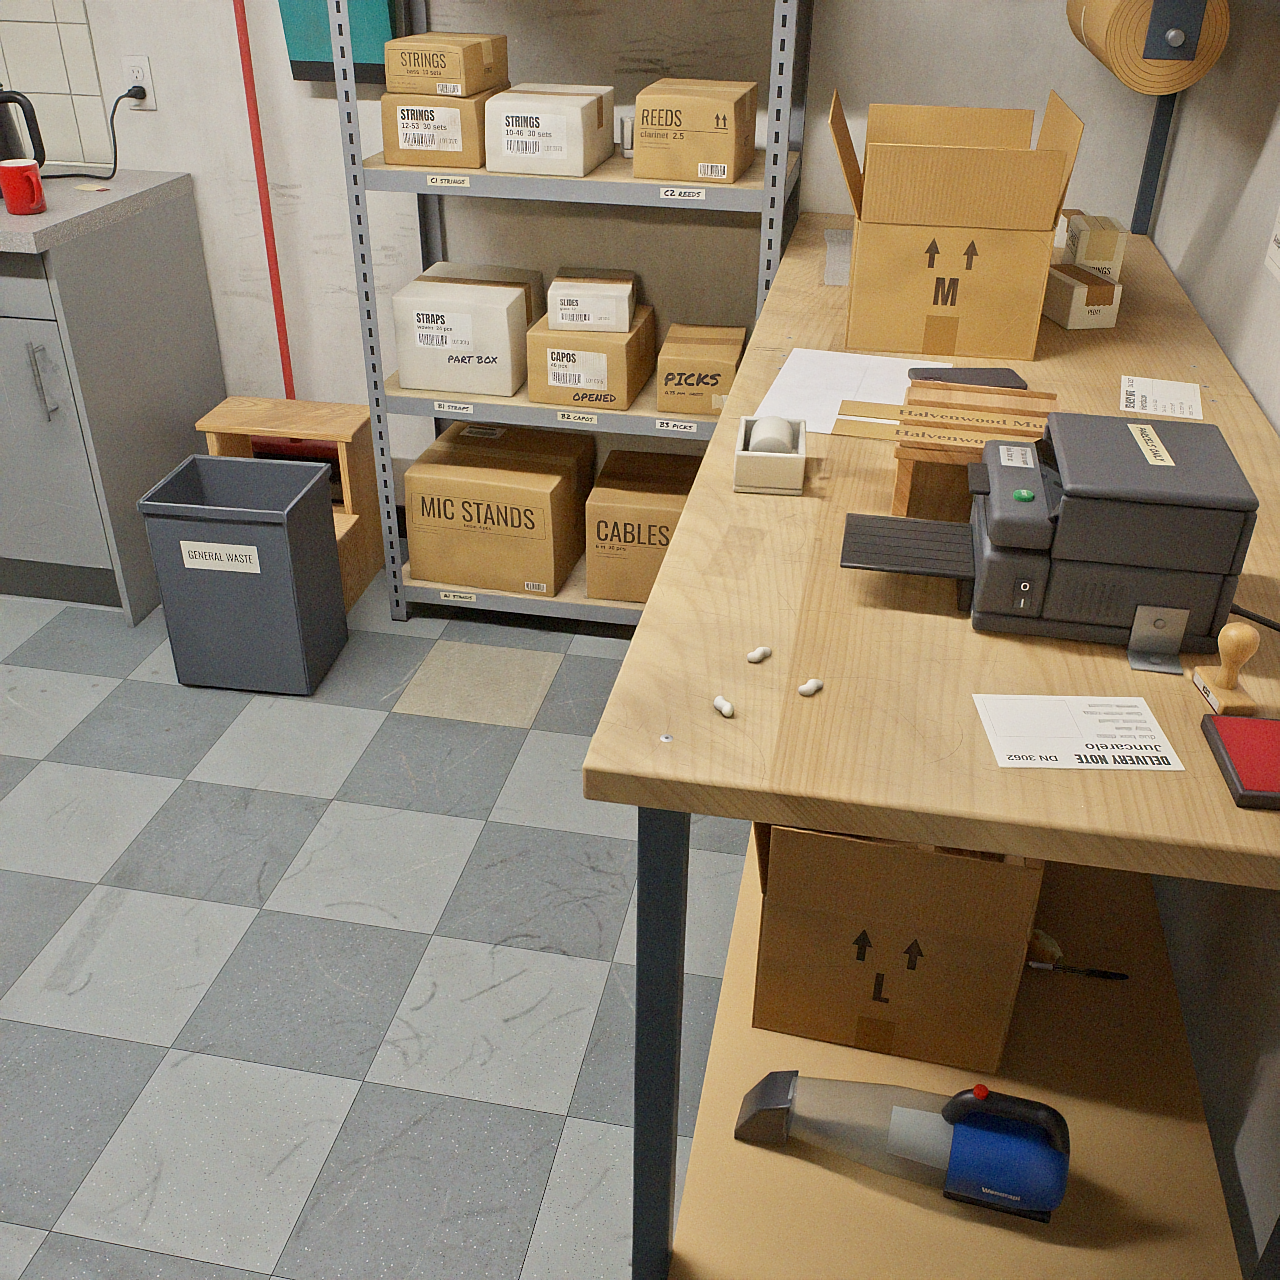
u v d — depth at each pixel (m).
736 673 1.117
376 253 2.988
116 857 2.245
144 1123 1.765
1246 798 0.956
